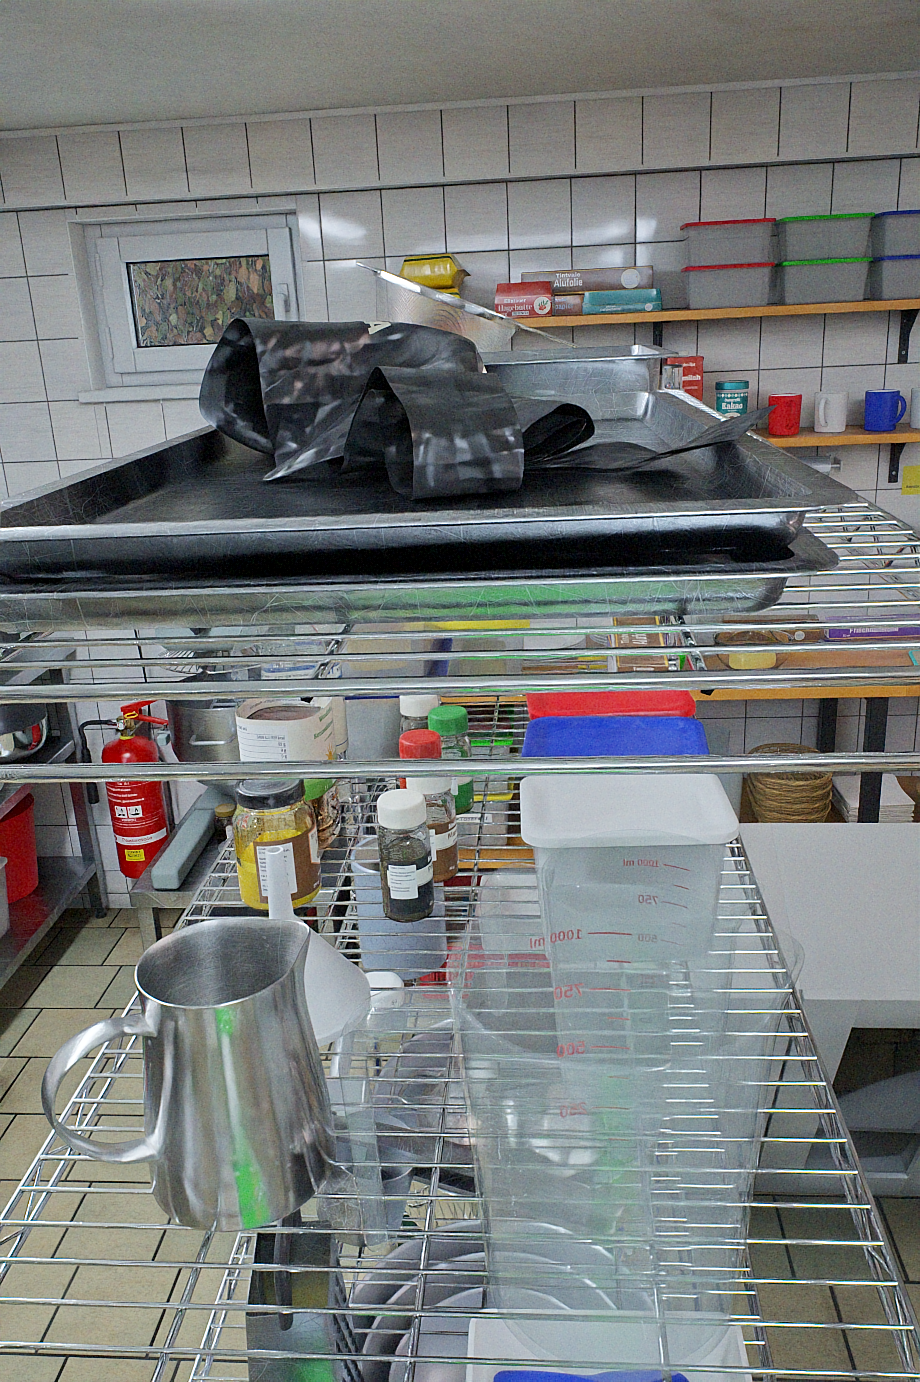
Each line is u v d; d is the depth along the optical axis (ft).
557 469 1.879
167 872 8.861
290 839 2.940
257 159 8.652
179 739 8.703
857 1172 2.018
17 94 7.429
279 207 9.000
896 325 8.937
